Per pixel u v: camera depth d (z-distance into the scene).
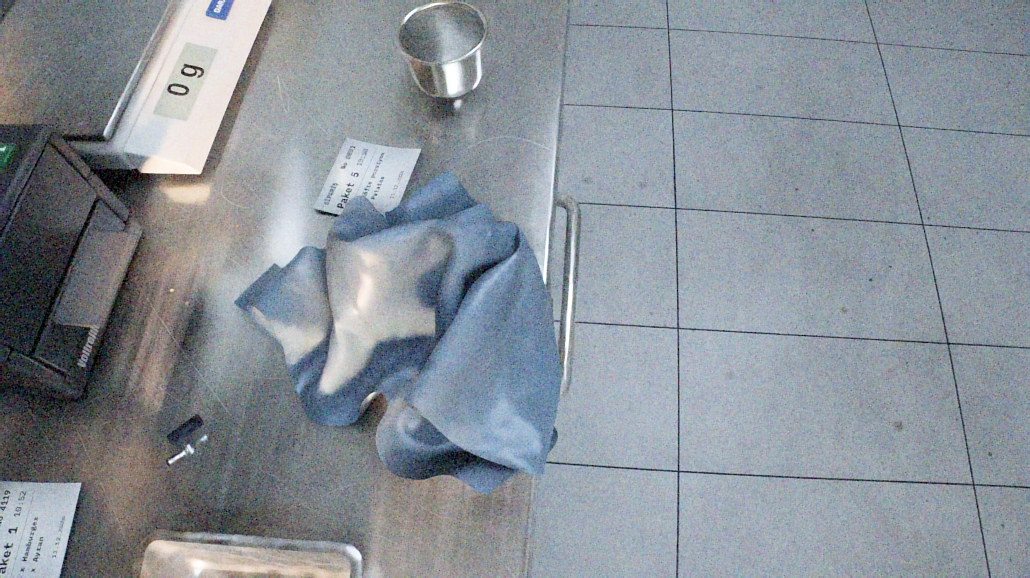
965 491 1.231
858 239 1.506
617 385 1.384
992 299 1.415
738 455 1.300
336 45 0.622
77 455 0.450
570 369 0.579
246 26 0.615
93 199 0.463
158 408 0.464
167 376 0.475
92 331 0.470
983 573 1.160
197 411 0.461
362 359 0.444
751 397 1.353
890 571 1.176
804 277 1.470
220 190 0.551
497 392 0.402
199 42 0.590
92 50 0.567
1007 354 1.354
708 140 1.661
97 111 0.530
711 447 1.311
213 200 0.546
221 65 0.587
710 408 1.348
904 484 1.248
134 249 0.516
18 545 0.421
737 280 1.477
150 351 0.485
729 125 1.680
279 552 0.372
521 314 0.419
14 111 0.538
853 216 1.536
